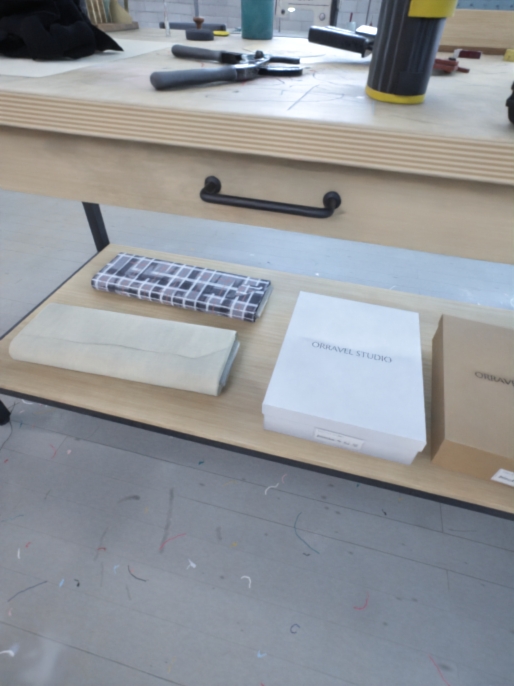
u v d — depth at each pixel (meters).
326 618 0.795
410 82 0.375
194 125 0.356
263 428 0.853
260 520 0.937
